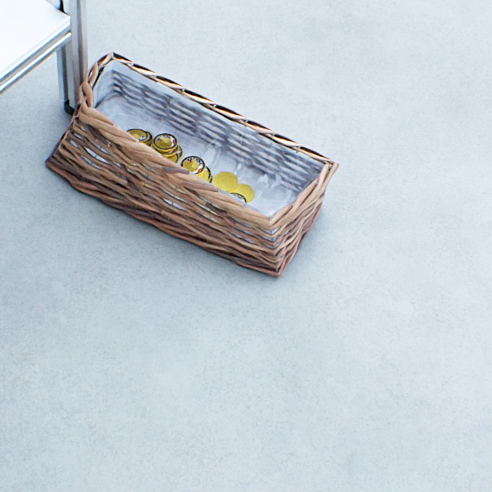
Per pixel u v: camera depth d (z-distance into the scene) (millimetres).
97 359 1641
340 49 2027
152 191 1725
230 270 1746
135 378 1629
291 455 1585
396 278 1765
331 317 1716
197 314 1697
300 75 1983
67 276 1714
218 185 1808
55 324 1666
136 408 1603
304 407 1628
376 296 1744
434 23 2085
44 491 1524
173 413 1604
